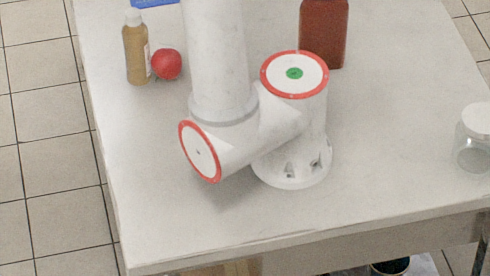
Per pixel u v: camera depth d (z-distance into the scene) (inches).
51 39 134.19
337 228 74.94
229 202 76.25
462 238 84.09
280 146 74.92
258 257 81.35
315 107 72.55
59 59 131.81
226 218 75.30
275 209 75.82
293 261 80.90
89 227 114.73
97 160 120.97
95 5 90.25
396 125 81.11
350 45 86.94
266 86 72.01
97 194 117.72
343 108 82.30
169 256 73.16
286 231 74.54
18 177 119.35
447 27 88.34
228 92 67.71
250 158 71.33
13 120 125.07
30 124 124.65
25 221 115.28
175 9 89.89
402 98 82.99
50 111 126.01
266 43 87.12
